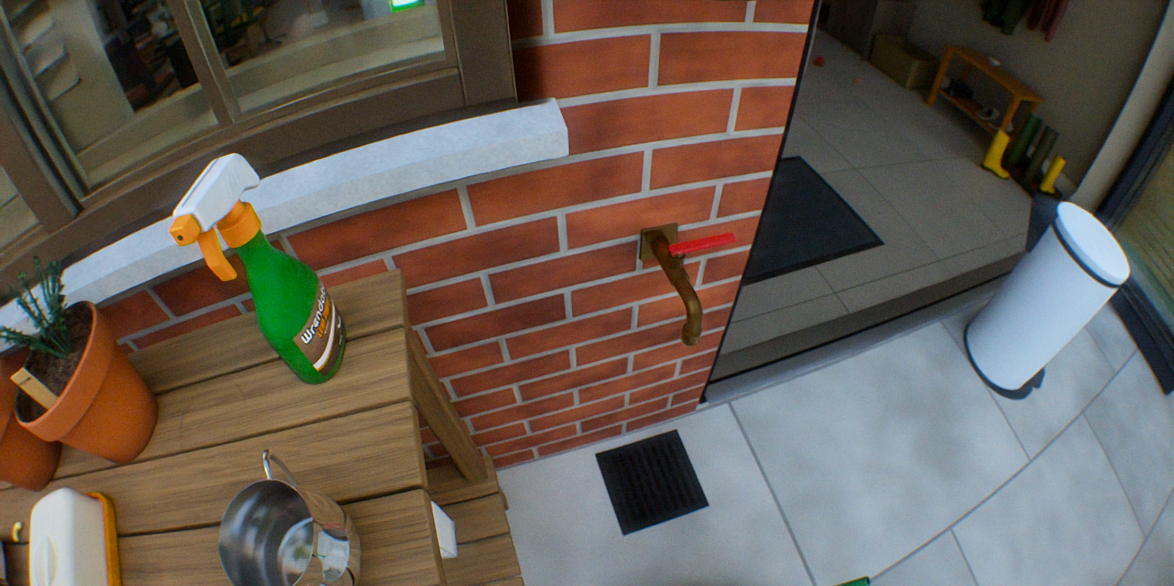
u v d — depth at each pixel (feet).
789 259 5.173
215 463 1.165
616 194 1.974
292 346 1.182
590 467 3.803
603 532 3.473
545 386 2.991
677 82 1.625
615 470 3.782
